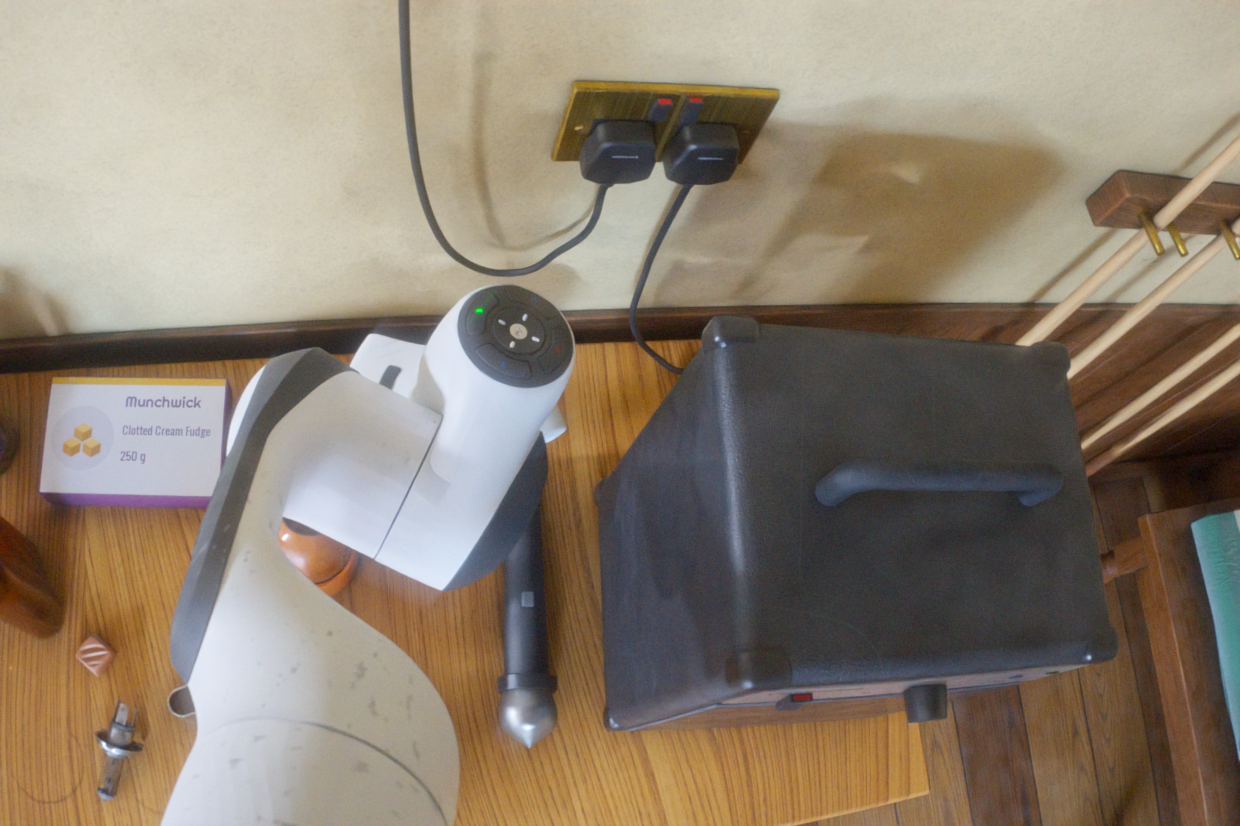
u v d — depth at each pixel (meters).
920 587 0.567
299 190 0.706
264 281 0.820
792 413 0.589
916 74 0.680
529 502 0.593
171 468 0.802
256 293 0.837
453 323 0.566
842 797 0.869
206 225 0.724
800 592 0.549
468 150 0.698
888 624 0.553
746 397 0.586
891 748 0.897
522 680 0.800
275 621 0.393
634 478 0.773
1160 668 1.628
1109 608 2.052
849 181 0.812
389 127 0.657
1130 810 1.883
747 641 0.535
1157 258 1.039
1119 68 0.688
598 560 0.902
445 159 0.704
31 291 0.755
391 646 0.409
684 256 0.899
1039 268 1.025
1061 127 0.764
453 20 0.568
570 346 0.587
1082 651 0.579
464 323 0.564
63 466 0.777
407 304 0.904
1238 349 1.414
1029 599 0.581
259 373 0.567
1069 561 0.597
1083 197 0.884
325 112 0.628
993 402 0.627
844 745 0.888
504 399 0.561
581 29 0.595
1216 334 1.329
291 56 0.569
